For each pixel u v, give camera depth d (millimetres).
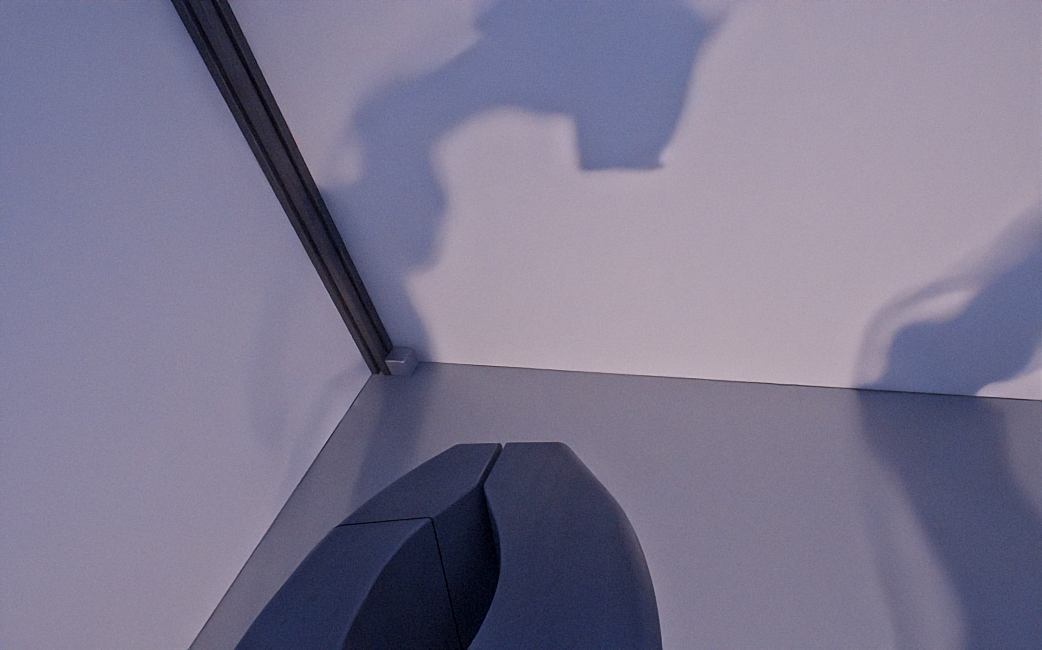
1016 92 462
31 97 473
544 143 615
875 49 470
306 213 739
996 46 445
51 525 499
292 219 754
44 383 490
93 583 535
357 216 769
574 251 702
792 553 577
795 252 616
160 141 582
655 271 687
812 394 727
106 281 536
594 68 546
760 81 511
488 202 690
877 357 678
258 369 718
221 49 608
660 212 631
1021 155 491
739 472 662
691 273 674
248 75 649
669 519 635
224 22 612
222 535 674
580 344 812
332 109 664
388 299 868
